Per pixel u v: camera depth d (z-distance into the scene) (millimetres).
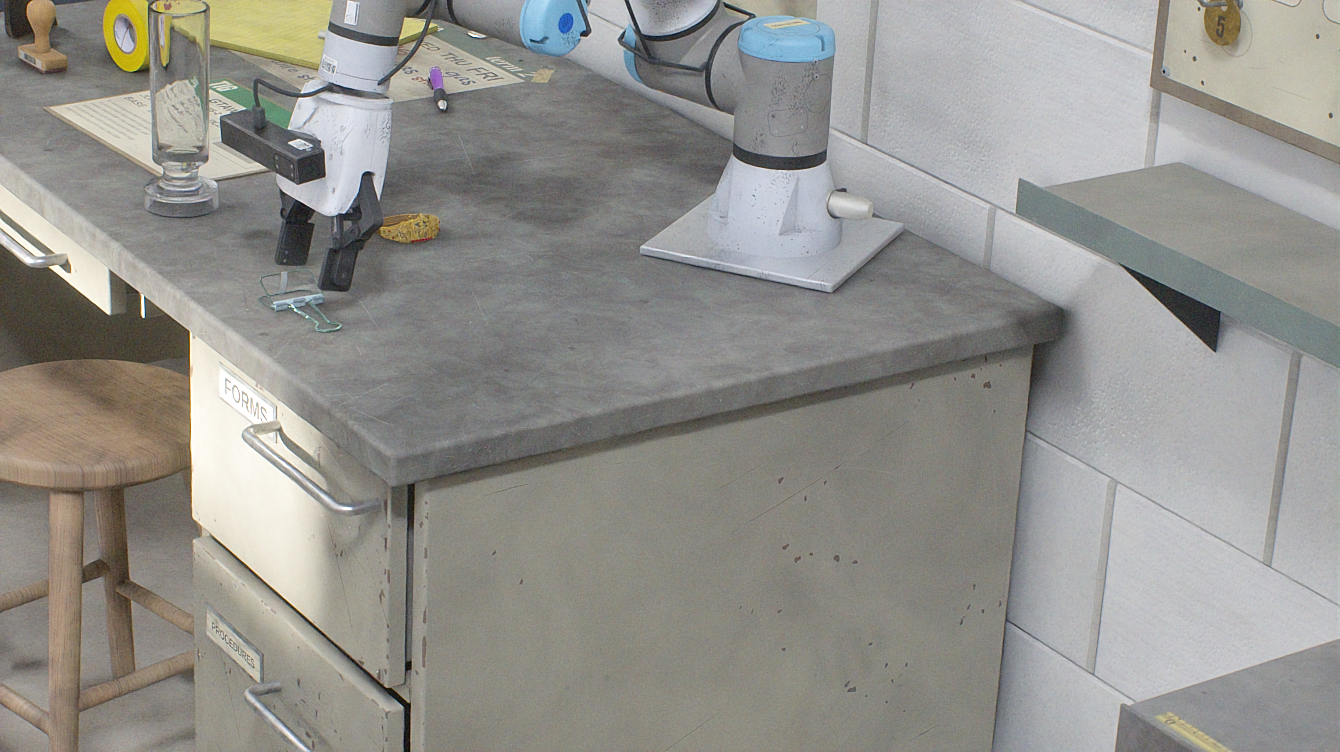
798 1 3058
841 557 2743
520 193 2988
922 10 2897
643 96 3338
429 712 2533
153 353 3718
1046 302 2782
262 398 2630
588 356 2607
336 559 2566
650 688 2666
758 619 2711
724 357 2620
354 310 2679
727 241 2844
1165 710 1738
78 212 2877
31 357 3624
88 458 3101
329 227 2872
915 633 2833
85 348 3661
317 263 2782
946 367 2733
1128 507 2773
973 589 2856
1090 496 2815
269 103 3207
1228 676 1780
